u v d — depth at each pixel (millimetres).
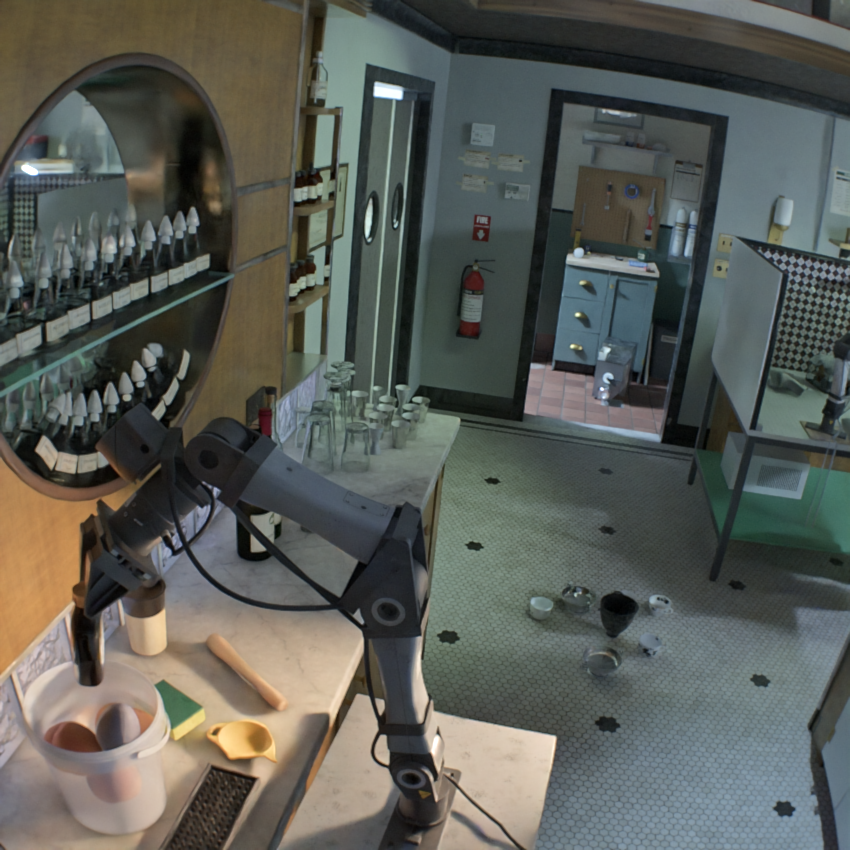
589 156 6057
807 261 3941
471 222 4752
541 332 6654
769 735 2537
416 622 866
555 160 4519
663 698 2733
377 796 1045
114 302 1241
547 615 3131
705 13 2816
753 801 2229
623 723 2600
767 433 3206
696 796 2265
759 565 3673
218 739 1133
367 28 2718
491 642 2993
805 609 3320
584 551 3693
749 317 3438
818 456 4432
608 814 2197
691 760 2426
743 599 3383
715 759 2429
